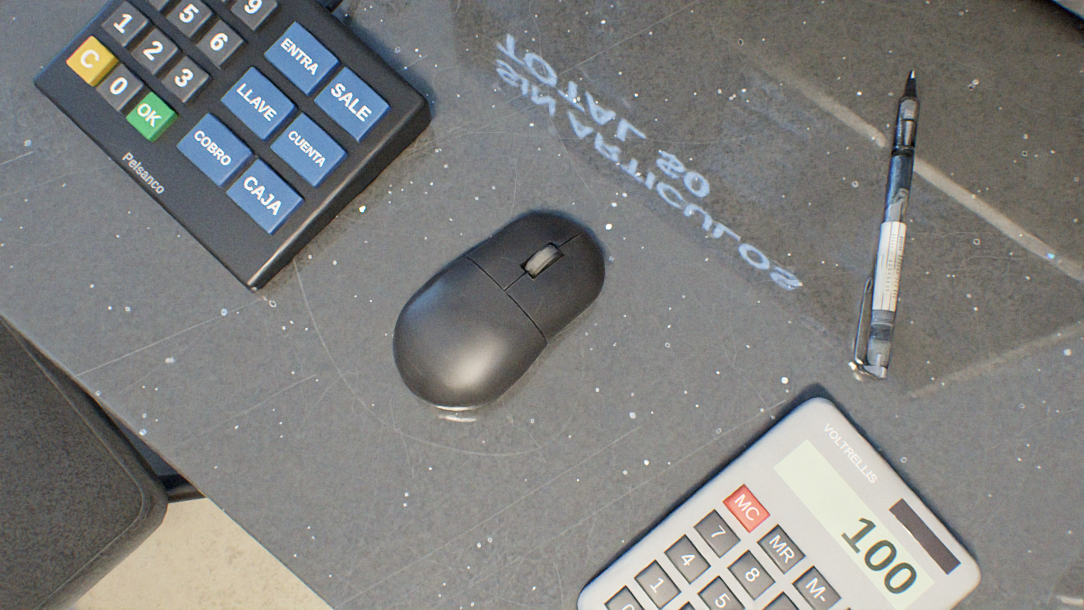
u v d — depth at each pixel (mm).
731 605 407
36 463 777
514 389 447
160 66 462
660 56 489
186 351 453
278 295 460
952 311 455
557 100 484
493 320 416
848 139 477
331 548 430
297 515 434
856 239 464
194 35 465
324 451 441
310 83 453
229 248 450
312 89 454
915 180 471
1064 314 454
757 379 448
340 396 447
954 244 463
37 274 463
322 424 444
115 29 467
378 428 443
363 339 454
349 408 446
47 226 469
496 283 424
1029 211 467
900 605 406
